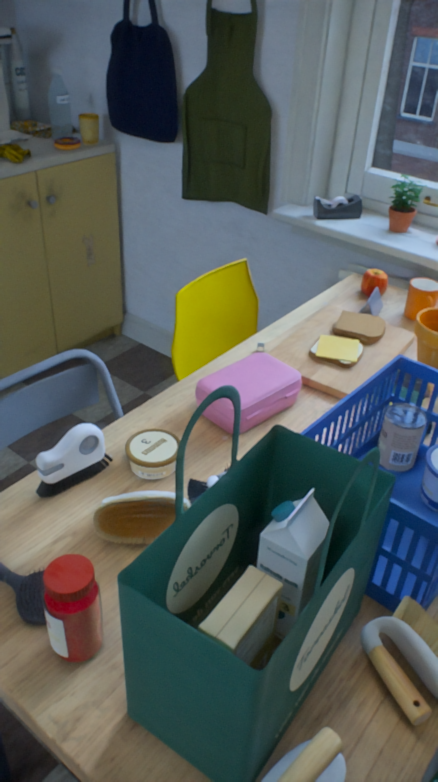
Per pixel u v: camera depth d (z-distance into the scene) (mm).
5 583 958
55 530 1049
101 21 2358
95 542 1032
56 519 1069
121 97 2383
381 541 901
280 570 824
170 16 2160
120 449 1224
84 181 2502
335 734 699
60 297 2644
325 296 1808
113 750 767
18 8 2603
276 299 2401
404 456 1168
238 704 620
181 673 661
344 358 1463
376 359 1496
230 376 1315
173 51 2213
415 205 1923
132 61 2287
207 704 659
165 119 2298
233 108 2111
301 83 1948
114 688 831
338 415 1047
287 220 2073
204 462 1204
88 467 1140
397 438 1148
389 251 1890
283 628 882
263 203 2206
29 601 909
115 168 2601
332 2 1799
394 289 1867
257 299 1995
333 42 1879
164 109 2284
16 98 2673
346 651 890
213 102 2149
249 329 2021
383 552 907
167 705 718
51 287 2584
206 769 737
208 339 1890
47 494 1098
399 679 818
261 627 756
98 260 2731
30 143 2494
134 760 758
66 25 2477
